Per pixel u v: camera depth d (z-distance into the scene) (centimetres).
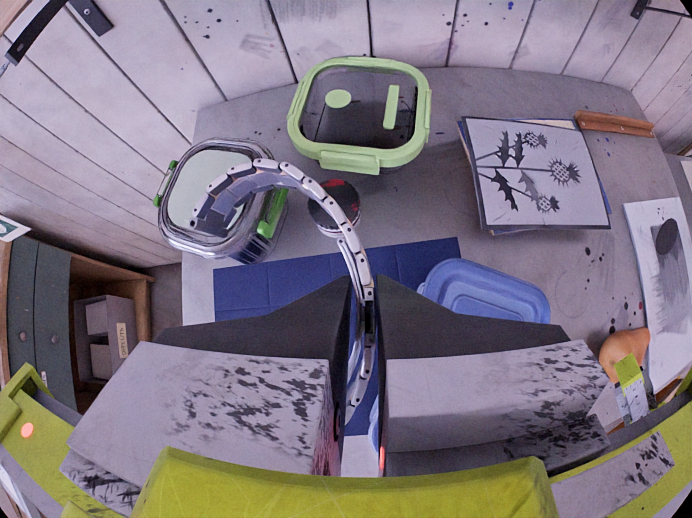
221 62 35.7
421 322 6.0
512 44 34.0
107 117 38.8
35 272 62.3
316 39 34.7
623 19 20.2
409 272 33.4
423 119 30.1
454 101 38.0
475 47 35.9
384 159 29.6
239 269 35.9
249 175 10.3
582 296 29.8
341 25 32.6
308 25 32.0
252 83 41.4
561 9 24.4
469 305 25.3
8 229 40.2
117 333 107.3
